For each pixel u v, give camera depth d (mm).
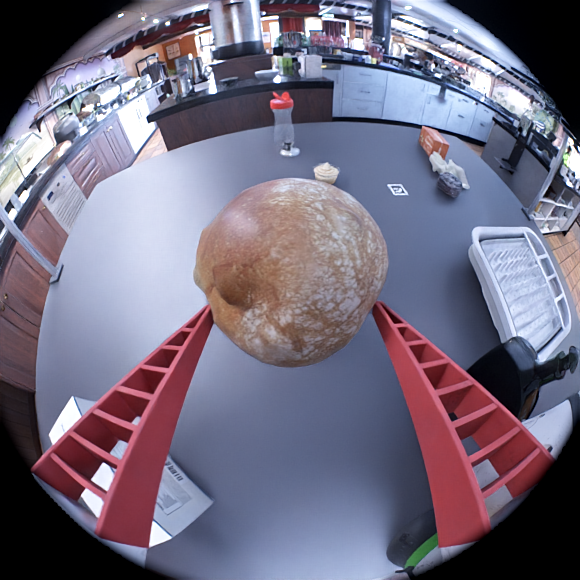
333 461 236
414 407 62
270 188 97
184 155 650
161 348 80
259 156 590
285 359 94
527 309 243
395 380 287
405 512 167
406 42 1221
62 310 368
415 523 142
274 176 530
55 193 925
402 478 205
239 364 314
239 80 735
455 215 451
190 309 361
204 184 537
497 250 347
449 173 478
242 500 205
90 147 1270
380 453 234
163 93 2852
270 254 82
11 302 507
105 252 448
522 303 279
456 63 1266
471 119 1957
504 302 255
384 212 453
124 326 347
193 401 285
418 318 332
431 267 379
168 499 141
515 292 292
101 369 302
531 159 638
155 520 92
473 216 452
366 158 571
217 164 586
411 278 369
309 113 777
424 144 616
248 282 88
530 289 290
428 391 55
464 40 1074
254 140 653
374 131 685
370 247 91
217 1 311
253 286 88
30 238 708
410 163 566
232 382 300
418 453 223
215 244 93
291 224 82
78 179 1201
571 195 673
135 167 671
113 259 433
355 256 87
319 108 759
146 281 394
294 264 80
